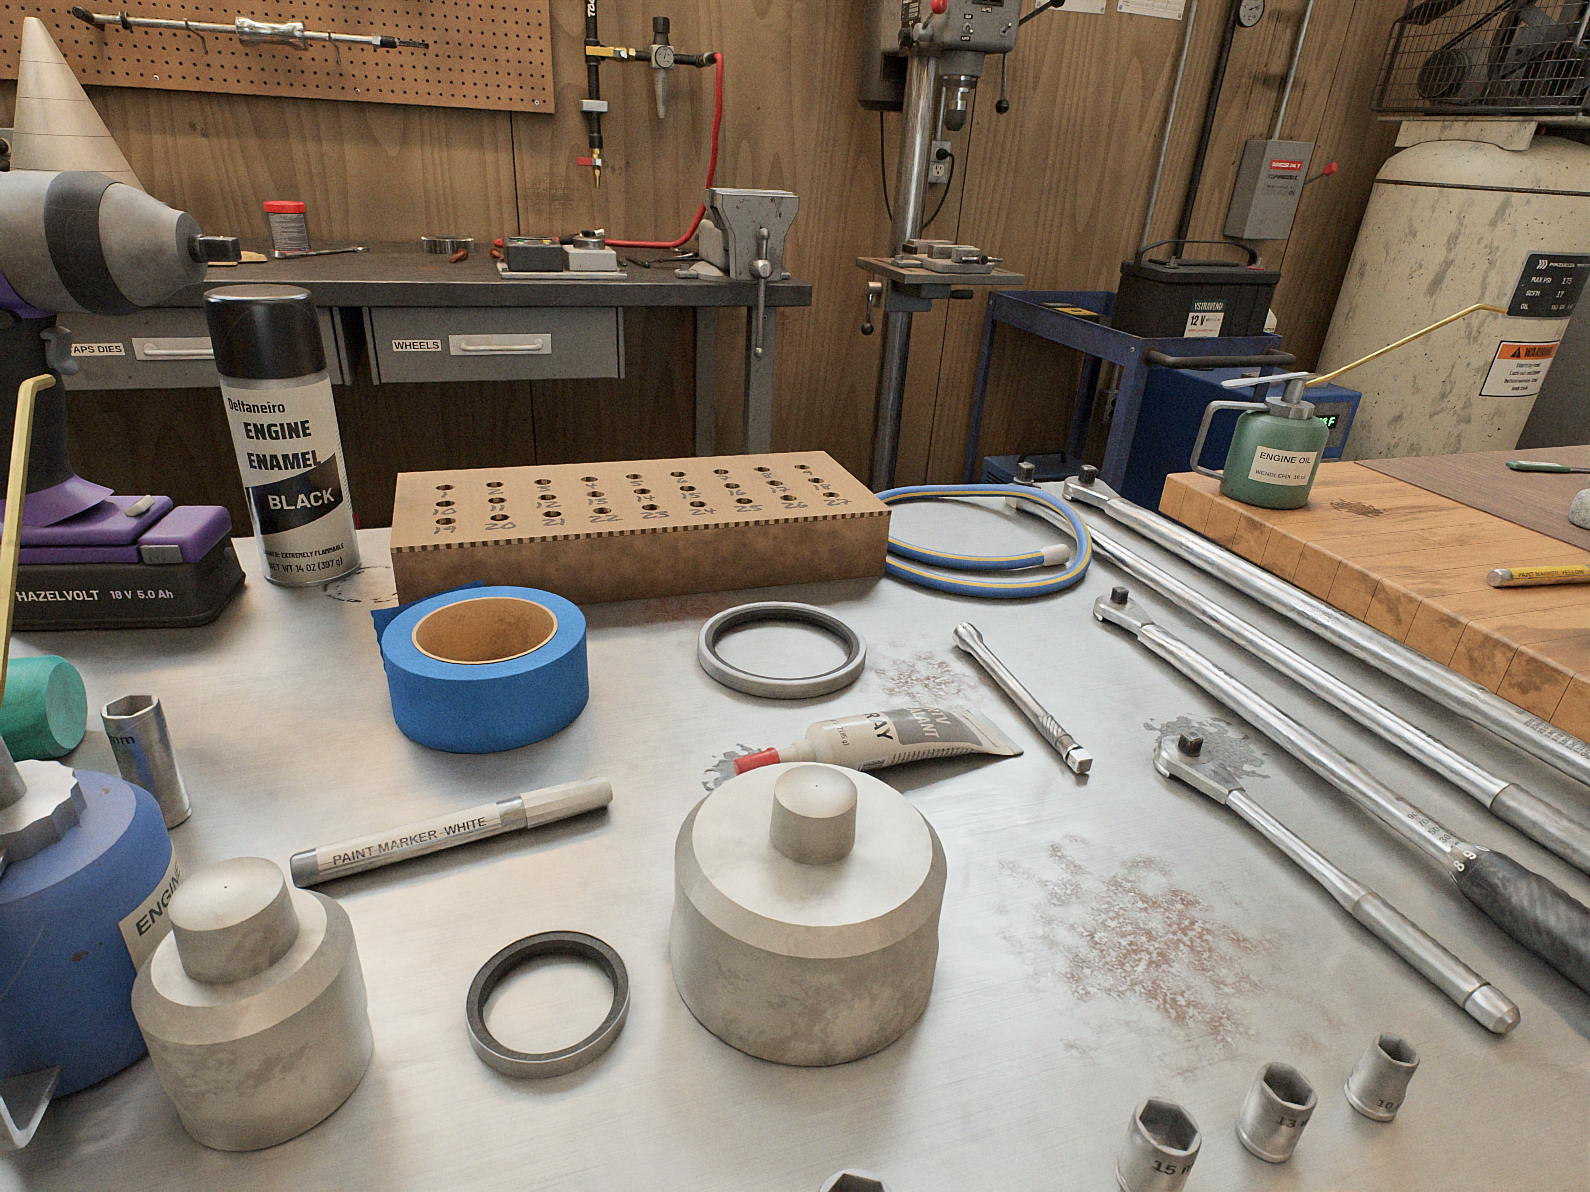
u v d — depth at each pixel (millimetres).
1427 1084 349
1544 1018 379
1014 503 885
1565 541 880
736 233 1712
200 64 1922
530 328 1792
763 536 683
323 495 646
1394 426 2801
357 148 2095
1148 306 2145
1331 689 582
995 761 518
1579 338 3309
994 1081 340
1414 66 2868
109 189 507
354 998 315
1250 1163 317
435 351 1756
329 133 2066
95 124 1770
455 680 478
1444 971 384
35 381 370
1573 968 386
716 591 691
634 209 2338
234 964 285
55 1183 291
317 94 2007
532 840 442
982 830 465
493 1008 357
